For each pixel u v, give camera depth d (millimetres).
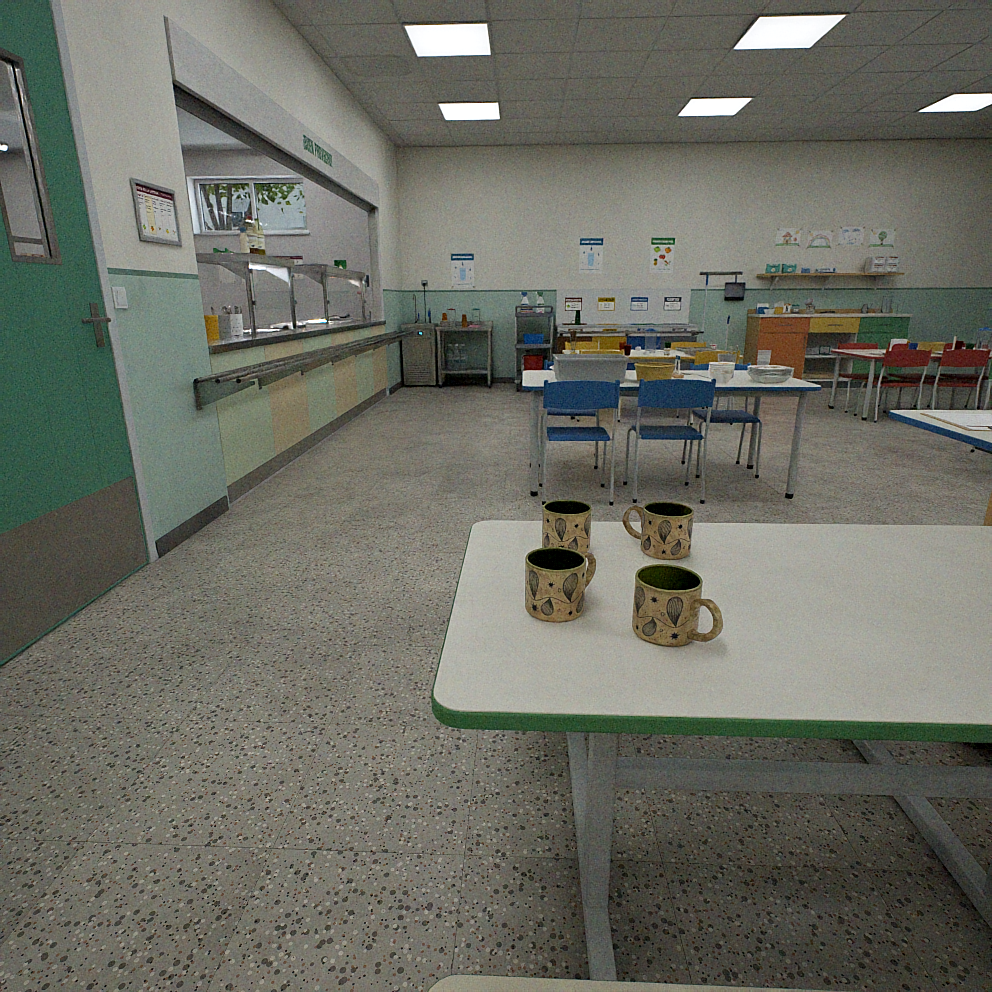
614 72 5245
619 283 8108
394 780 1483
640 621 814
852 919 1146
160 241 2750
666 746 1591
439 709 690
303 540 2971
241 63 3544
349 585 2499
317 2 3991
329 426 5280
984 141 7457
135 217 2595
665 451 4676
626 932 1124
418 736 1632
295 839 1322
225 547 2891
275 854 1286
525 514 3317
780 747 1586
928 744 1594
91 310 2330
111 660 1984
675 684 724
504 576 1008
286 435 4262
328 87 5101
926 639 817
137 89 2600
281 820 1370
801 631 838
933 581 984
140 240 2630
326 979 1049
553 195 7840
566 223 7928
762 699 696
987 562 1053
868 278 7955
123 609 2313
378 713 1724
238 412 3542
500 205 7901
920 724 657
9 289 1964
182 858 1278
